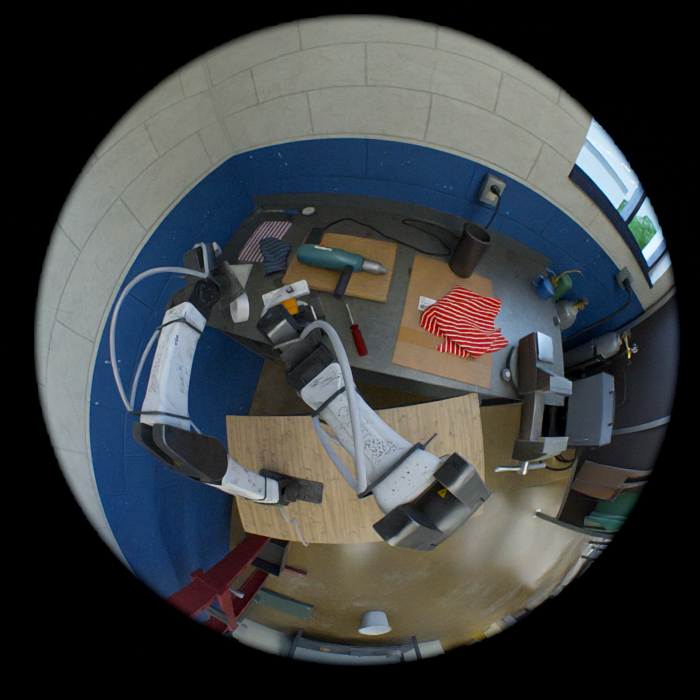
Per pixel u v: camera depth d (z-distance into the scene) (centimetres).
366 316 60.1
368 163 56.8
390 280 62.3
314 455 49.3
